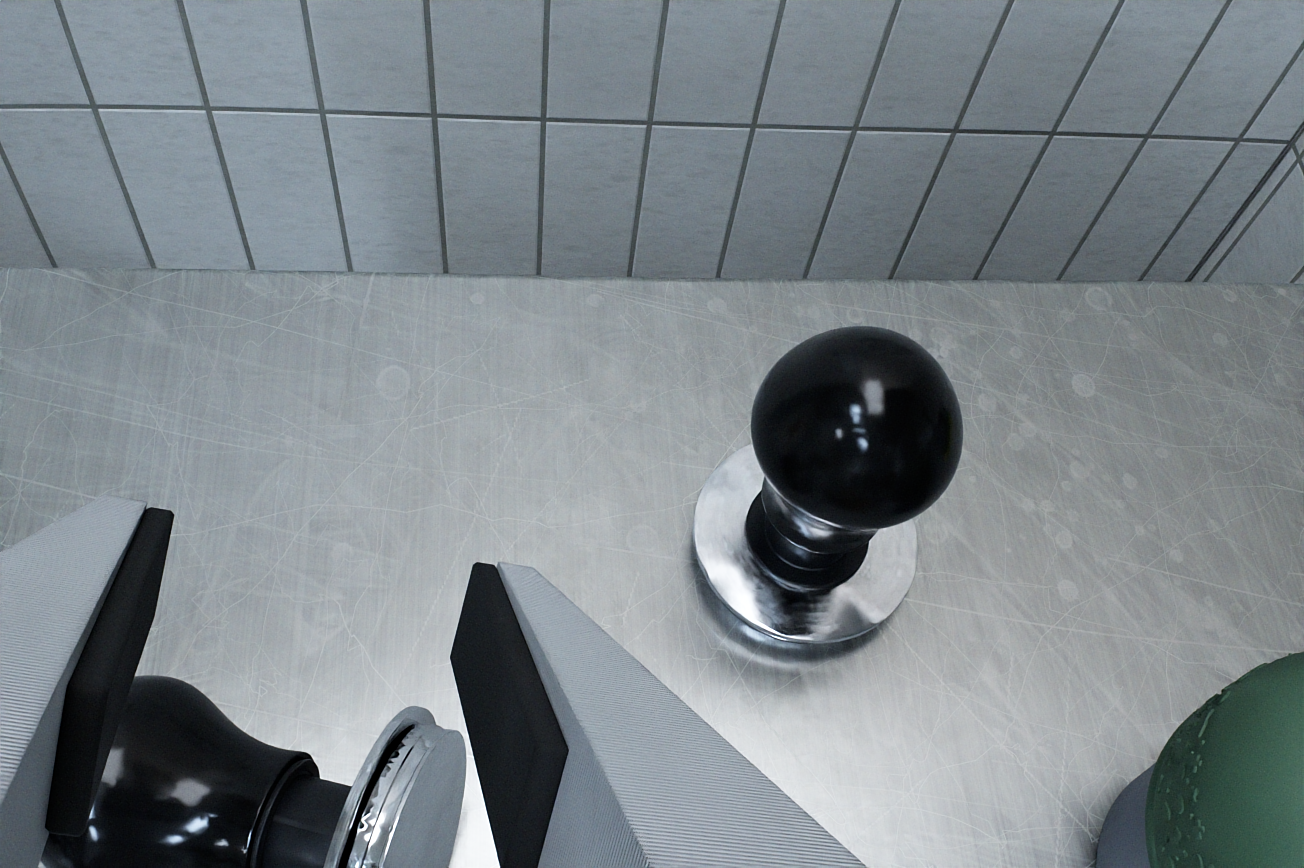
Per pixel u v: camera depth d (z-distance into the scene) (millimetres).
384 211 854
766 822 63
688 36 741
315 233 869
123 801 256
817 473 279
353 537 343
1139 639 356
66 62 720
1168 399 399
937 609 353
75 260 874
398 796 251
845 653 343
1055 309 412
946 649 347
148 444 349
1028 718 340
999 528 369
